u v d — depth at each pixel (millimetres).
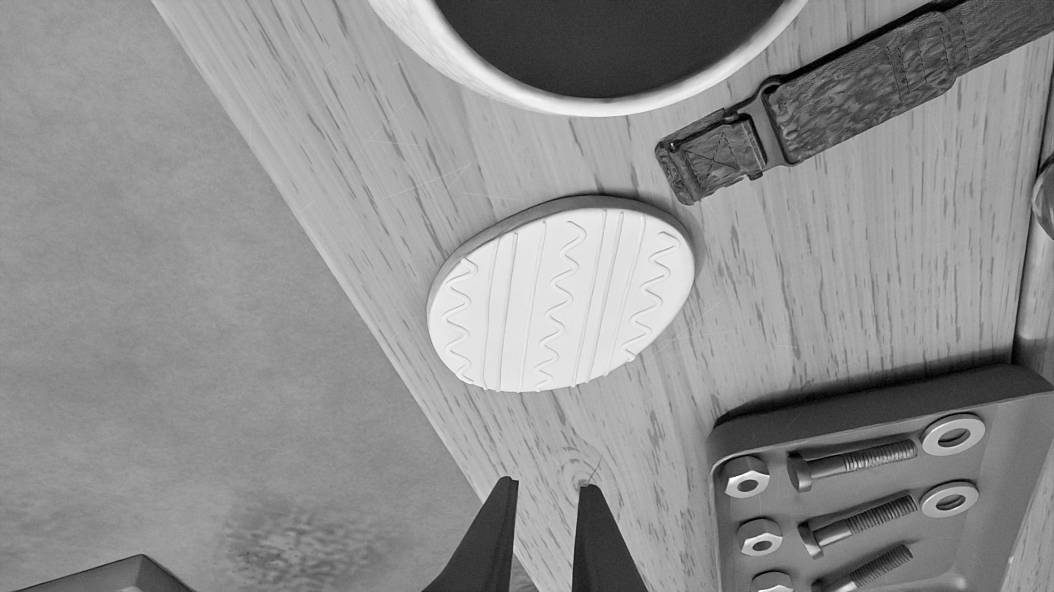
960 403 307
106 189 1254
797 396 326
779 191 257
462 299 262
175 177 1251
